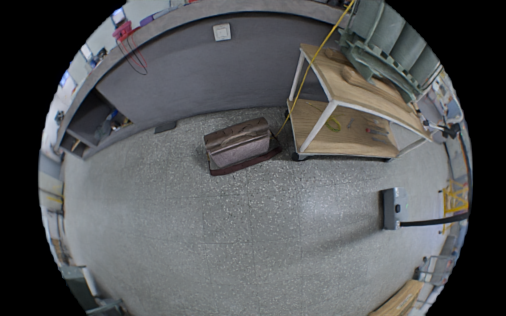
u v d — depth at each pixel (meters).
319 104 0.768
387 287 0.558
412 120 0.297
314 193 0.821
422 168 0.873
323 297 0.630
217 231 0.766
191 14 0.195
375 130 0.708
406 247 0.653
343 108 0.770
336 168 0.862
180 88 0.668
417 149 0.946
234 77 0.678
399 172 0.856
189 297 0.632
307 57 0.374
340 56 0.314
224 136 0.632
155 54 0.359
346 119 0.744
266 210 0.798
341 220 0.773
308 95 0.853
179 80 0.603
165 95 0.681
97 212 0.750
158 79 0.534
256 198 0.816
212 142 0.627
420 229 0.675
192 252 0.728
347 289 0.629
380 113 0.308
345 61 0.330
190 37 0.347
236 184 0.837
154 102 0.703
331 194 0.818
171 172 0.858
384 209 0.740
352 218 0.773
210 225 0.775
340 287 0.642
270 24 0.339
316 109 0.755
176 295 0.627
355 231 0.749
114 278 0.570
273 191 0.826
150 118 0.846
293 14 0.266
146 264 0.678
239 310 0.619
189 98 0.777
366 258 0.687
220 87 0.742
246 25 0.342
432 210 0.706
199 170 0.860
